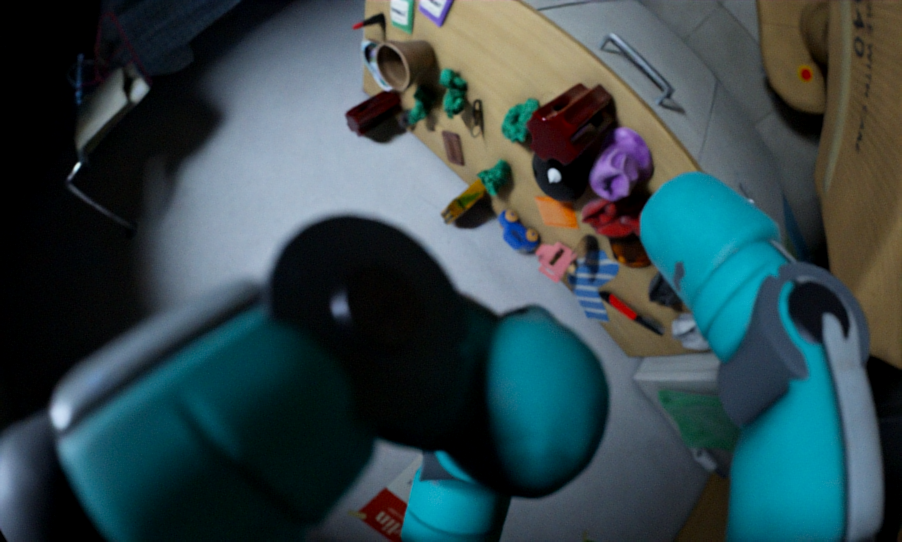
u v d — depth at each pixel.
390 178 0.798
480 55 0.487
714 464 0.676
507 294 0.793
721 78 0.677
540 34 0.380
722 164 0.429
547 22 0.358
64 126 0.481
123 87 0.376
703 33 0.614
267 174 0.712
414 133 0.827
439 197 0.818
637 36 0.496
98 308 0.467
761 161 0.553
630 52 0.371
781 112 0.562
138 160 0.598
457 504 0.052
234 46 0.790
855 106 0.079
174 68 0.620
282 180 0.719
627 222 0.480
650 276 0.566
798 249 0.610
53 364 0.345
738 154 0.484
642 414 0.804
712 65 0.671
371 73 0.695
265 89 0.775
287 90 0.793
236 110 0.731
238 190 0.679
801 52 0.297
